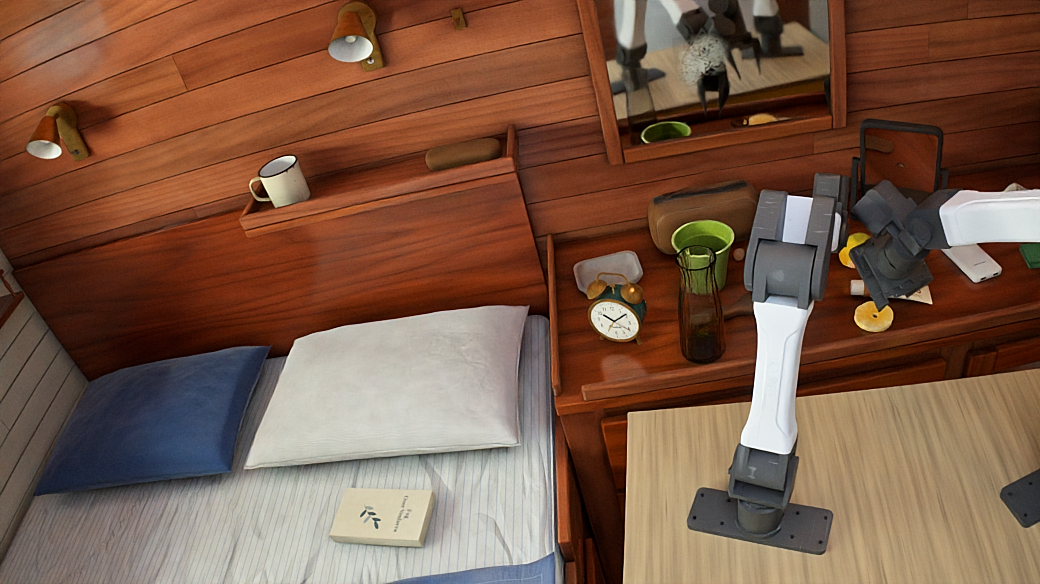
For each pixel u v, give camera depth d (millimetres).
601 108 1402
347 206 1404
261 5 1296
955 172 1471
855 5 1256
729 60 1336
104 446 1517
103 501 1556
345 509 1345
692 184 1527
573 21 1313
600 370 1290
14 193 1563
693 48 1325
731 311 1299
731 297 1352
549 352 1612
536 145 1481
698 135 1440
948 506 884
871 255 1023
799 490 979
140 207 1590
